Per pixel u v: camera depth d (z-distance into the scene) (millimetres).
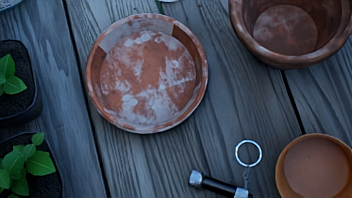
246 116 788
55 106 826
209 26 834
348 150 690
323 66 795
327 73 792
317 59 695
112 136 802
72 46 852
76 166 796
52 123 819
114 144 799
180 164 779
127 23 825
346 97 779
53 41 857
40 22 869
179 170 777
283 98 789
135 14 854
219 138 783
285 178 749
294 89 791
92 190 783
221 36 827
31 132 740
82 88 832
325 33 774
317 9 792
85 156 799
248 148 774
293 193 738
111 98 812
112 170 788
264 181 759
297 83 793
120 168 787
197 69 804
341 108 775
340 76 788
